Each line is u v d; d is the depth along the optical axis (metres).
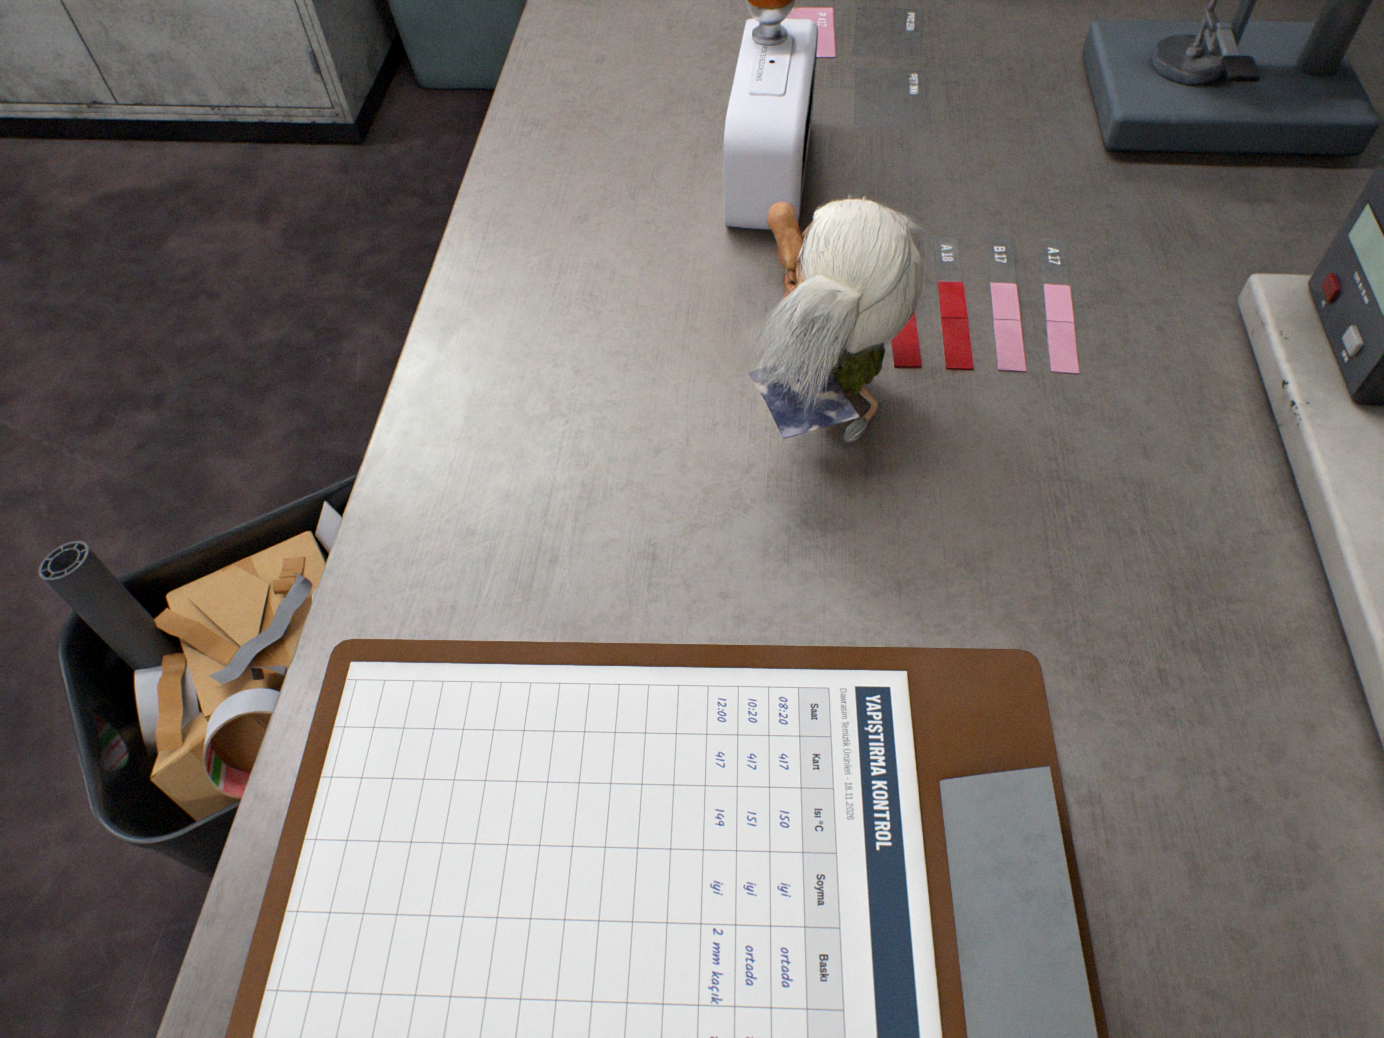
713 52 0.747
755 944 0.379
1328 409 0.488
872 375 0.514
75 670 0.938
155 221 2.112
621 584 0.479
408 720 0.438
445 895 0.394
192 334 1.907
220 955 0.388
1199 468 0.506
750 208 0.602
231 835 0.415
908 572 0.477
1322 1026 0.359
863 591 0.471
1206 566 0.472
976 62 0.726
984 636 0.455
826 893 0.389
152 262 2.035
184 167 2.220
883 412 0.535
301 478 1.691
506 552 0.492
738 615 0.467
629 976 0.374
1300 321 0.524
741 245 0.619
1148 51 0.672
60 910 1.290
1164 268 0.592
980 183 0.645
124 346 1.895
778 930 0.381
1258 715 0.428
